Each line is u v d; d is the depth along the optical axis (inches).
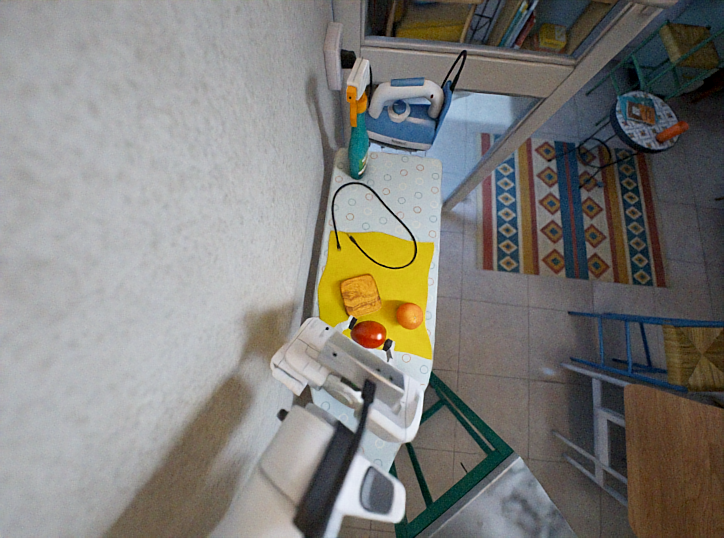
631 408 32.08
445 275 52.00
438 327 49.89
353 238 17.77
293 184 12.76
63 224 3.13
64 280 3.22
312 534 3.32
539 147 58.09
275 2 8.22
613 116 41.11
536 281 51.84
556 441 45.76
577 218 54.56
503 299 51.06
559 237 53.64
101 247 3.66
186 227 5.43
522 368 48.38
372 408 6.65
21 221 2.71
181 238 5.32
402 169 19.35
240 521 3.95
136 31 3.73
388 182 19.12
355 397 6.80
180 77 4.72
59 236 3.10
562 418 46.56
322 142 18.61
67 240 3.20
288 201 12.28
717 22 44.43
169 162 4.74
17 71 2.50
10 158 2.55
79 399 3.55
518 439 45.84
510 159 57.37
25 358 2.87
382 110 17.49
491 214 54.60
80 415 3.58
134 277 4.28
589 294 51.34
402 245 18.09
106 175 3.60
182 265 5.44
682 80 54.15
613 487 44.13
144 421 4.82
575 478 44.48
